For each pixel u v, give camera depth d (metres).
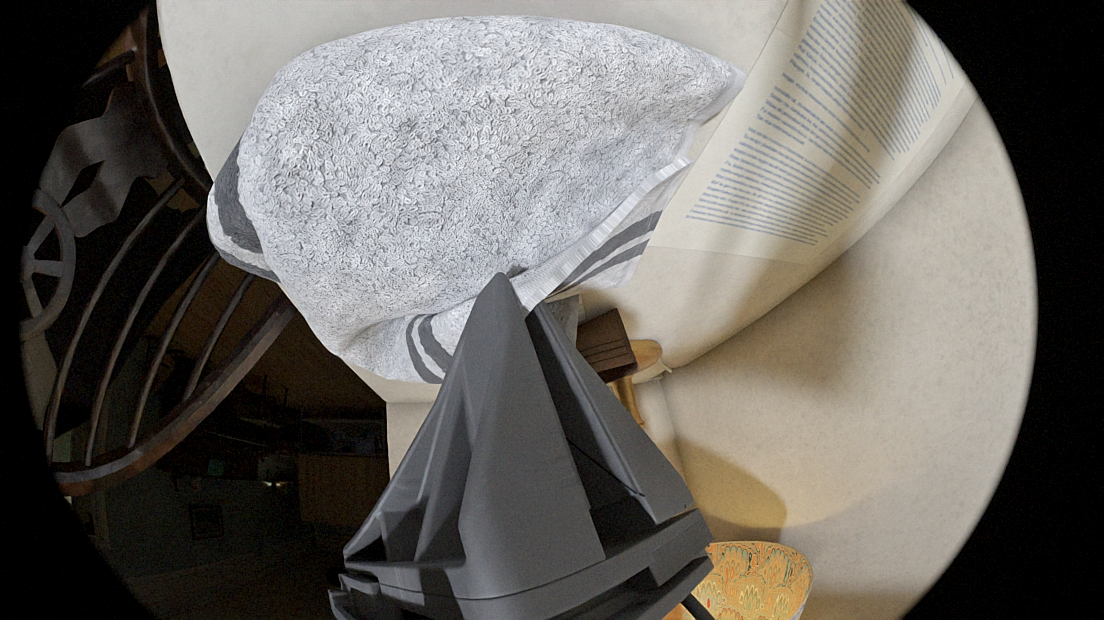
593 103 0.070
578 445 0.063
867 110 0.073
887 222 0.156
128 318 0.109
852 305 0.209
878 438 0.156
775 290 0.268
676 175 0.101
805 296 0.270
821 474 0.213
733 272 0.221
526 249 0.106
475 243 0.092
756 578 0.211
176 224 0.453
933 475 0.077
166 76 0.072
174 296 1.087
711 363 0.430
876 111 0.071
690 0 0.051
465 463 0.059
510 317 0.072
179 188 0.145
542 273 0.085
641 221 0.131
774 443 0.295
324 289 0.086
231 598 0.954
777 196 0.142
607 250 0.136
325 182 0.058
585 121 0.075
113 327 0.255
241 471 2.170
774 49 0.061
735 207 0.151
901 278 0.149
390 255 0.080
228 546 1.566
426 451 0.077
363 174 0.061
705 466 0.414
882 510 0.117
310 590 1.819
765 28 0.054
